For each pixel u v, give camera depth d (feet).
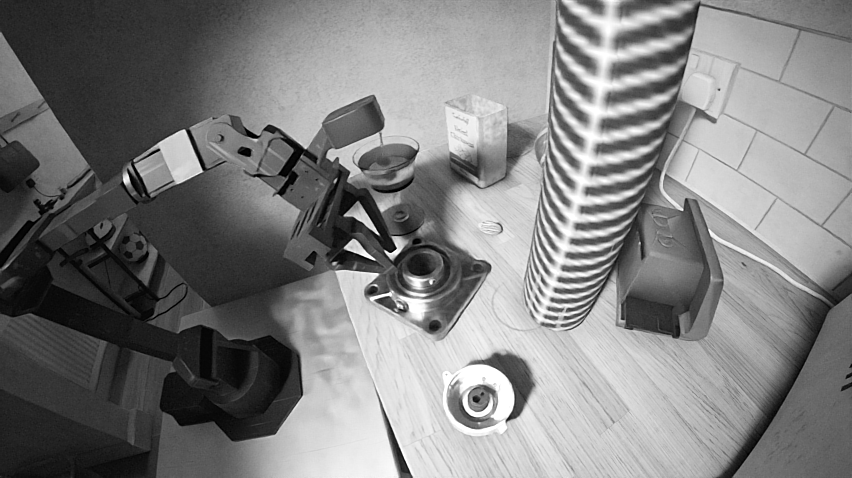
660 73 0.378
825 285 0.758
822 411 0.362
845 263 0.664
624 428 0.713
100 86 1.058
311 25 1.386
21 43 0.730
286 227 2.109
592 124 0.503
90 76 1.003
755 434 0.551
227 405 1.323
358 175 1.939
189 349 1.220
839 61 0.509
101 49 0.964
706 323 0.751
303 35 1.403
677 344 0.846
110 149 1.258
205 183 1.659
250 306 2.104
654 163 0.516
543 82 2.199
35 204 3.354
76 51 0.901
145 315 5.167
